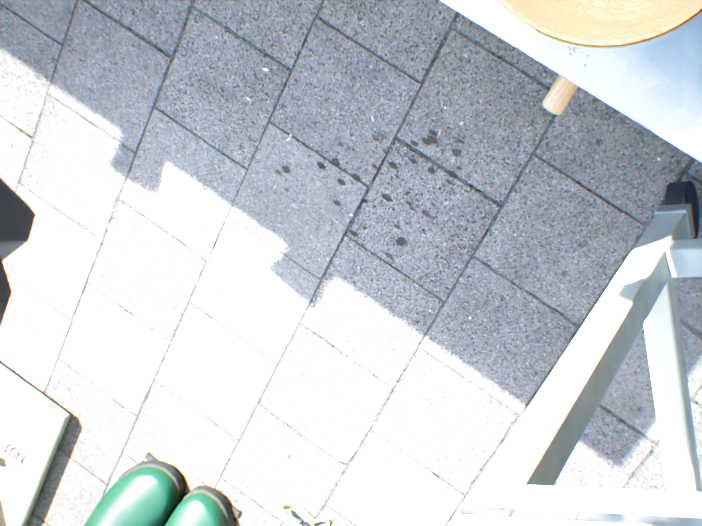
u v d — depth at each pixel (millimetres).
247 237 1718
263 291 1739
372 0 1510
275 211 1681
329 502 1825
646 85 543
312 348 1738
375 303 1665
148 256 1805
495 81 1480
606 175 1462
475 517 820
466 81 1495
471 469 1695
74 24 1712
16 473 2047
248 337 1780
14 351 1994
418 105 1534
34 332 1960
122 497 1905
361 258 1650
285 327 1745
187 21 1634
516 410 1631
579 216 1495
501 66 1470
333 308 1698
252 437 1844
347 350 1713
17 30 1759
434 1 1476
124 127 1739
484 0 560
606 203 1474
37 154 1826
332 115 1590
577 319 1545
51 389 1989
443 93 1514
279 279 1720
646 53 538
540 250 1533
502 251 1556
